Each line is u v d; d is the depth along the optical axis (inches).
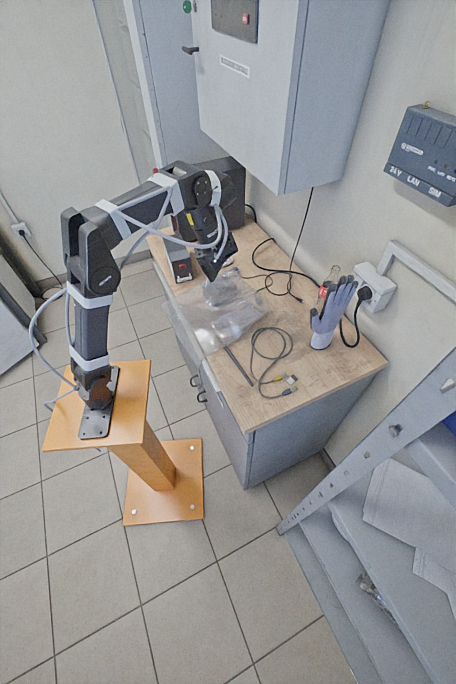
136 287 91.12
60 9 54.45
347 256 33.28
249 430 28.59
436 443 12.46
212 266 29.34
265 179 29.07
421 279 25.93
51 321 83.36
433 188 20.97
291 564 49.44
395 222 26.29
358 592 31.66
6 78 57.65
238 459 45.11
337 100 23.97
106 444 27.67
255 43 23.46
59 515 54.45
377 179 26.42
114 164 75.92
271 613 45.85
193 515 53.60
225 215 45.49
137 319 83.16
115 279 21.16
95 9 50.07
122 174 78.36
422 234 24.42
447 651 19.12
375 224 28.31
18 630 45.27
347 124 25.88
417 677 27.91
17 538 52.43
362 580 31.41
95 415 29.01
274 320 36.40
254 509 54.40
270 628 44.84
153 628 45.10
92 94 64.61
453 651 19.11
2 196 70.29
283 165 26.16
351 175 28.86
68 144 69.02
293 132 24.32
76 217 19.22
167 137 42.73
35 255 83.64
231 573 48.89
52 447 27.60
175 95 39.59
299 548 46.25
